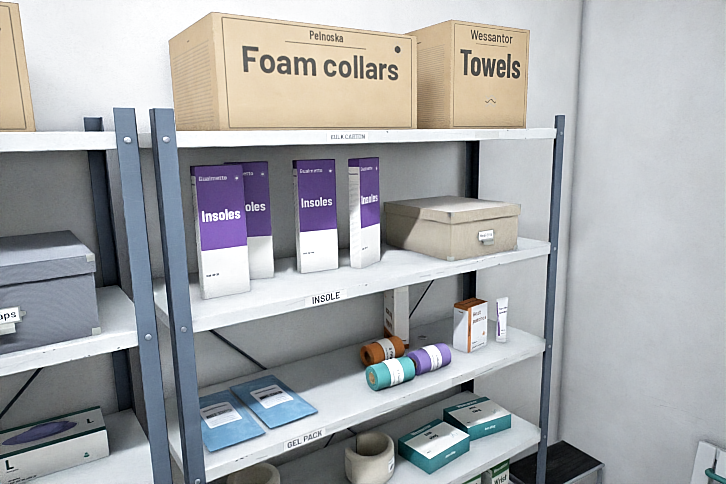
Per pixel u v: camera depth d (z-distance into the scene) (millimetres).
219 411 1275
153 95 1279
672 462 2117
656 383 2131
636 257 2133
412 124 1274
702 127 1874
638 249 2122
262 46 1035
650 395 2158
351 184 1346
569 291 2414
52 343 898
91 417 1166
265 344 1560
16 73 828
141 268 939
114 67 1222
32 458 1049
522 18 1986
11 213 1149
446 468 1592
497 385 2235
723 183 1842
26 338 874
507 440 1733
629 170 2112
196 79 1095
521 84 1512
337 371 1522
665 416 2117
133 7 1226
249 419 1251
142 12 1238
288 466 1617
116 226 1275
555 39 2115
